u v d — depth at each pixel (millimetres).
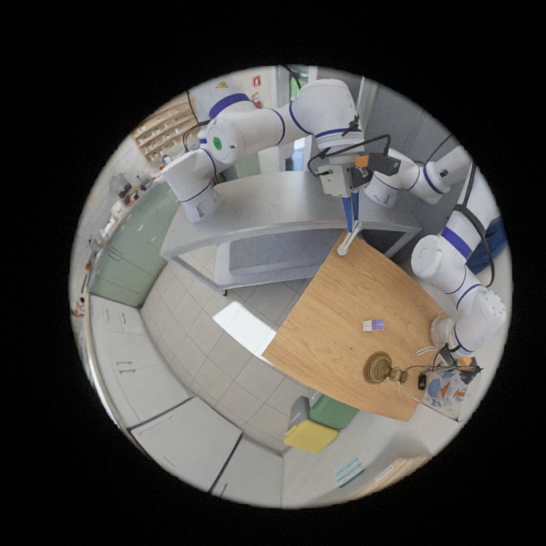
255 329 1079
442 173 164
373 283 422
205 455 279
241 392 894
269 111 102
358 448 297
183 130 507
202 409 690
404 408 260
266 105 566
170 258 477
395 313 386
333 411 509
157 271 1196
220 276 991
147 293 1147
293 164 2007
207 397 848
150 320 1058
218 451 371
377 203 514
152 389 472
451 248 129
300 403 767
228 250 1067
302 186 532
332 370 337
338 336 369
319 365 343
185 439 309
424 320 371
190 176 293
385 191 446
